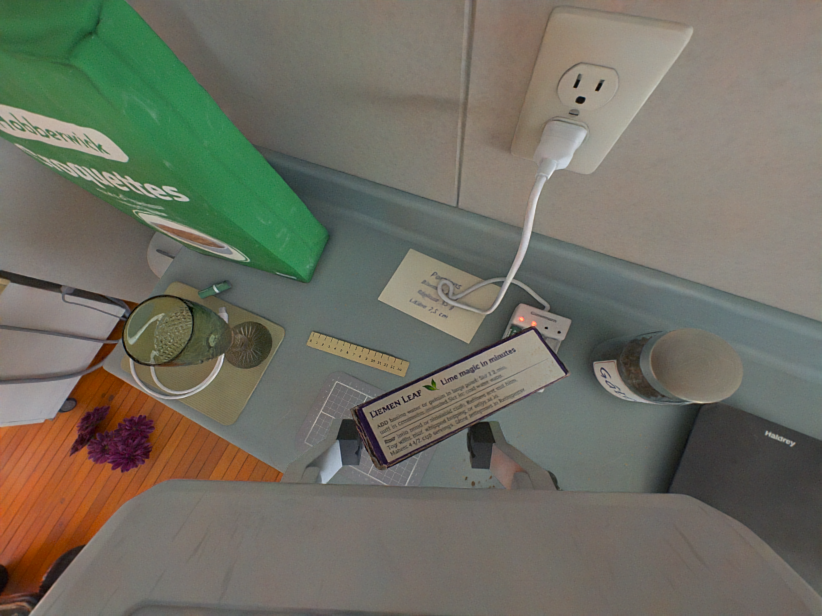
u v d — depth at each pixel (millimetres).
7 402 1171
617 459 388
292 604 80
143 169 249
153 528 99
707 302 340
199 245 429
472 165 315
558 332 404
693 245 292
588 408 405
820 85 154
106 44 189
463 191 363
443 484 410
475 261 470
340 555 91
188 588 84
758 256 272
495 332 443
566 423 405
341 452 149
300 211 403
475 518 100
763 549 88
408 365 448
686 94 181
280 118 379
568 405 409
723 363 289
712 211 249
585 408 406
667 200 257
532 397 418
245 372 480
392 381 448
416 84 252
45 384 1257
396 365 450
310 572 87
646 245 319
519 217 366
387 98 279
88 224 988
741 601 78
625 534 94
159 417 1389
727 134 192
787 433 353
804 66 151
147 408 1407
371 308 477
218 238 358
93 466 1382
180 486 114
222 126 269
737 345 393
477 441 143
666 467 379
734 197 230
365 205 471
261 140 452
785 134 180
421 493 109
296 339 483
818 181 196
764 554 86
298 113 354
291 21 245
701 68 167
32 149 286
